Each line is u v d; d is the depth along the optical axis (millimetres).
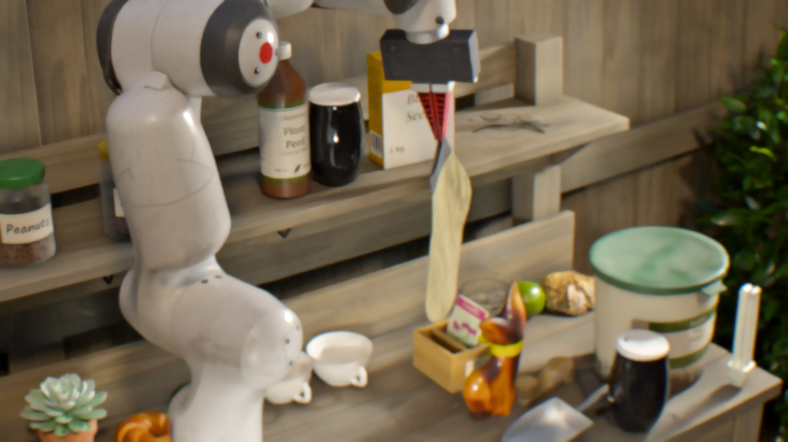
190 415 1416
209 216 1343
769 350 2167
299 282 2088
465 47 1711
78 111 1867
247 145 1924
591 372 1822
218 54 1285
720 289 1660
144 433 1739
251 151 1998
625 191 2351
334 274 2117
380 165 1880
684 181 2422
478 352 1824
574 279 2040
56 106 1856
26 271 1637
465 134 1981
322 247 2056
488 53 2075
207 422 1409
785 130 2309
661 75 2332
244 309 1354
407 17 1708
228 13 1299
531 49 2061
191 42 1306
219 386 1371
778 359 2124
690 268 1720
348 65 2041
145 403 1863
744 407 1683
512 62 2100
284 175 1786
